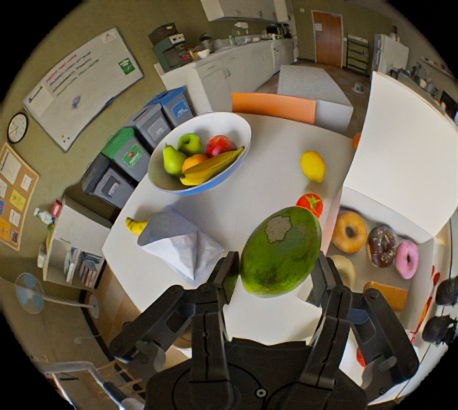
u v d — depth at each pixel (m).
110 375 0.369
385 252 0.188
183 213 0.370
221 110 1.605
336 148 0.350
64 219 0.706
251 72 1.698
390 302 0.132
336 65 2.625
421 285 0.100
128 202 0.454
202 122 0.418
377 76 0.079
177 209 0.380
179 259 0.273
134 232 0.349
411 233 0.164
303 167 0.307
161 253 0.270
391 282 0.169
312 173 0.291
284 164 0.364
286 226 0.075
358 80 2.032
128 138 0.972
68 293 0.855
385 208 0.187
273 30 1.844
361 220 0.226
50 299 0.443
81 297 1.051
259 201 0.335
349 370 0.098
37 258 0.482
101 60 0.503
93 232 1.026
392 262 0.172
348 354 0.123
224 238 0.315
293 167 0.354
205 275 0.287
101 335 0.832
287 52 2.329
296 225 0.073
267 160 0.382
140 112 1.127
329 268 0.074
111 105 0.927
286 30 1.972
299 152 0.371
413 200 0.133
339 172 0.316
